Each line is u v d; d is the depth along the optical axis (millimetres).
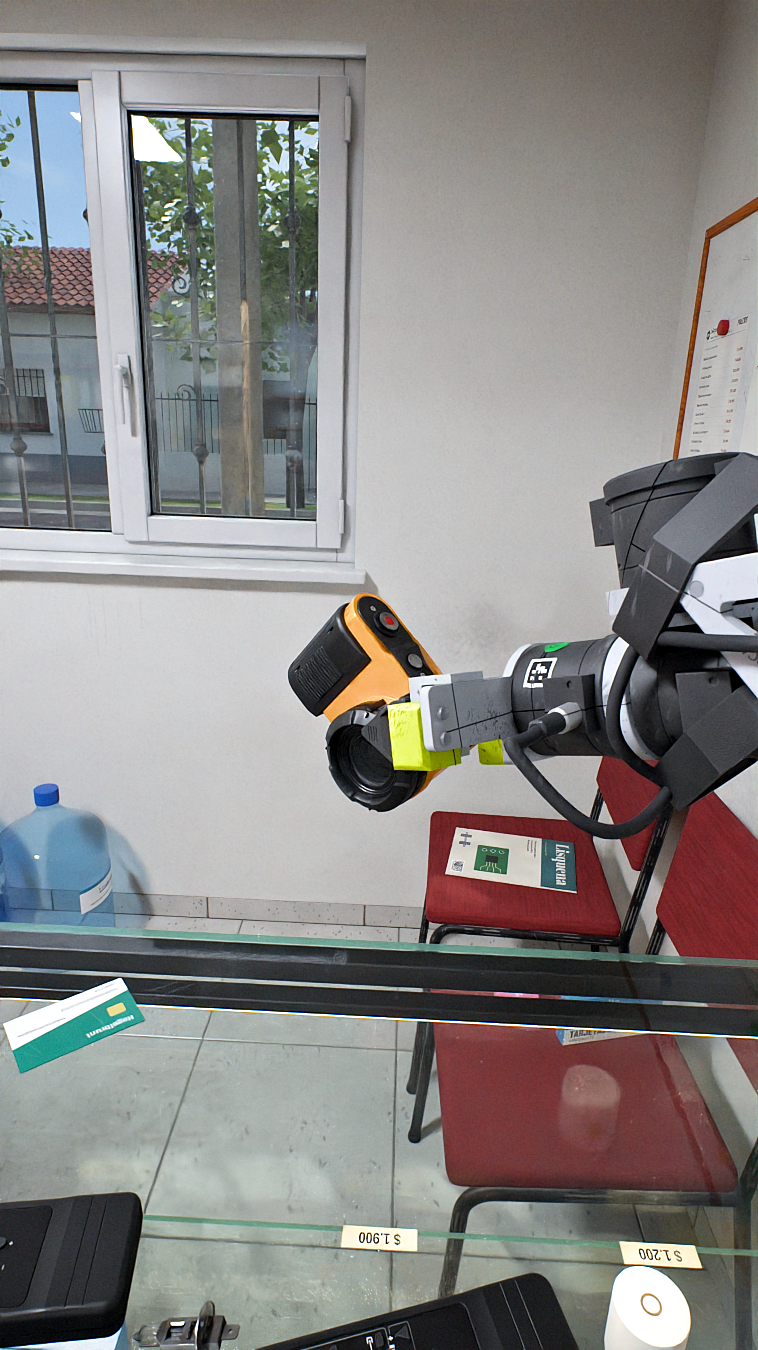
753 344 1275
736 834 1125
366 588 1884
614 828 292
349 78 1620
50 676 1985
